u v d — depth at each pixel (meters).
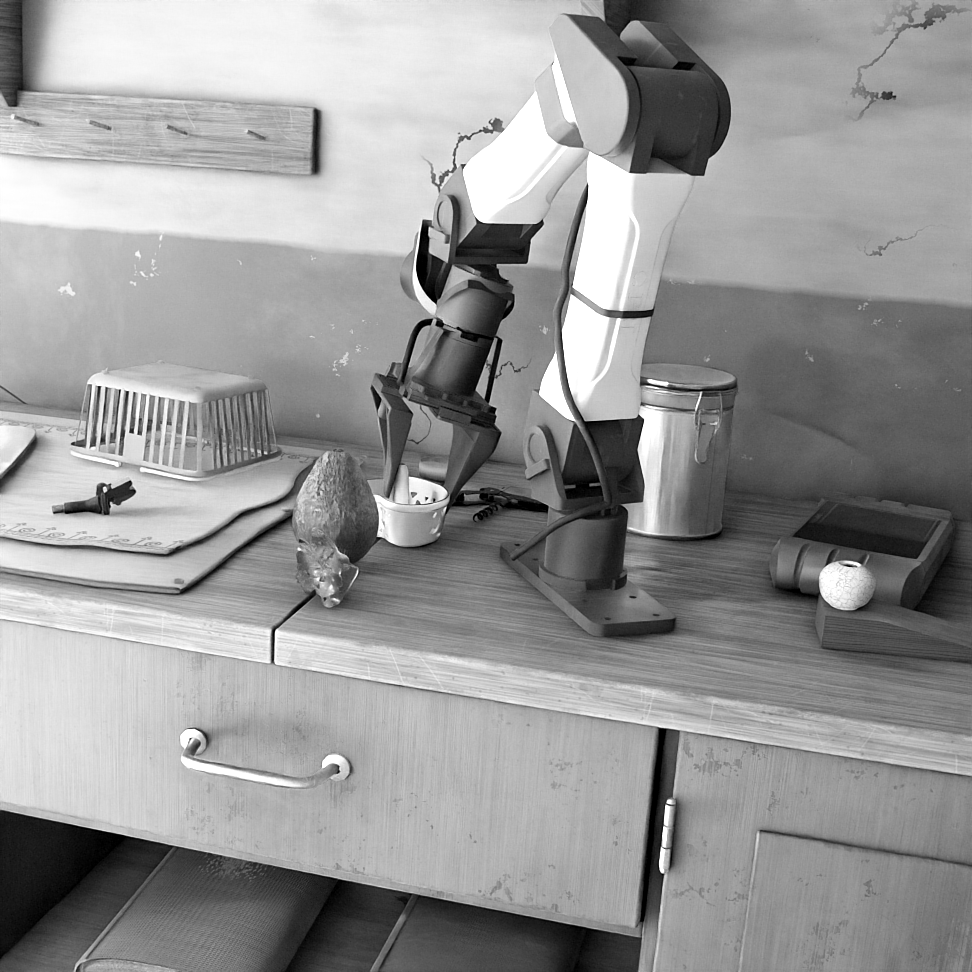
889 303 1.405
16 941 1.326
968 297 1.385
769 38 1.375
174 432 1.338
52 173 1.604
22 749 1.131
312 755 1.063
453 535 1.277
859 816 0.965
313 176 1.526
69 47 1.563
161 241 1.589
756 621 1.107
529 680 0.989
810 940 0.991
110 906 1.393
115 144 1.560
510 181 1.154
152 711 1.090
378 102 1.489
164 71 1.541
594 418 1.096
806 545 1.177
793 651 1.049
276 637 1.033
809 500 1.472
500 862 1.044
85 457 1.384
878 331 1.415
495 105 1.459
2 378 1.683
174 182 1.569
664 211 1.032
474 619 1.075
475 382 1.274
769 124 1.394
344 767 1.055
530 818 1.029
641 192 1.015
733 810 0.987
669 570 1.217
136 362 1.633
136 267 1.605
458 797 1.040
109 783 1.117
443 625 1.059
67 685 1.105
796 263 1.419
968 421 1.413
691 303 1.456
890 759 0.936
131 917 1.289
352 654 1.020
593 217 1.055
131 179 1.581
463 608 1.097
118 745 1.106
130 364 1.635
